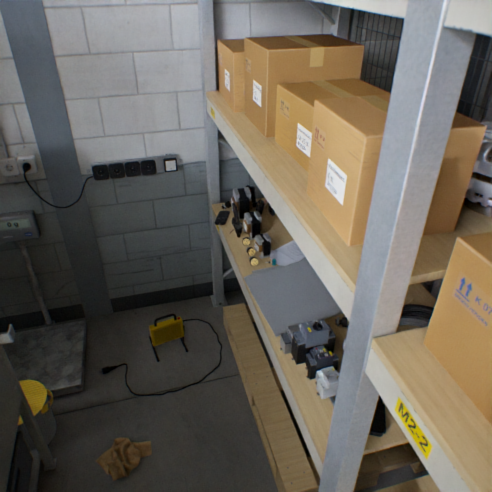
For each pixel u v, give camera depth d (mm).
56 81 2053
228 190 2626
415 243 729
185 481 1955
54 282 2647
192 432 2158
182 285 2925
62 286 2678
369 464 1872
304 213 1120
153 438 2131
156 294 2907
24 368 2396
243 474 1982
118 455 2011
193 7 2045
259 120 1634
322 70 1513
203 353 2590
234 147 1733
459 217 1102
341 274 926
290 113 1386
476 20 483
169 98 2241
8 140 2143
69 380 2327
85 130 2215
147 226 2611
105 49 2041
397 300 797
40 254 2521
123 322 2813
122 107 2203
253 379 2252
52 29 1941
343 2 755
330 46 1484
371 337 836
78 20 1949
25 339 2579
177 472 1989
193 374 2459
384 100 1059
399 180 663
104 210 2480
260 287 1860
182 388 2371
